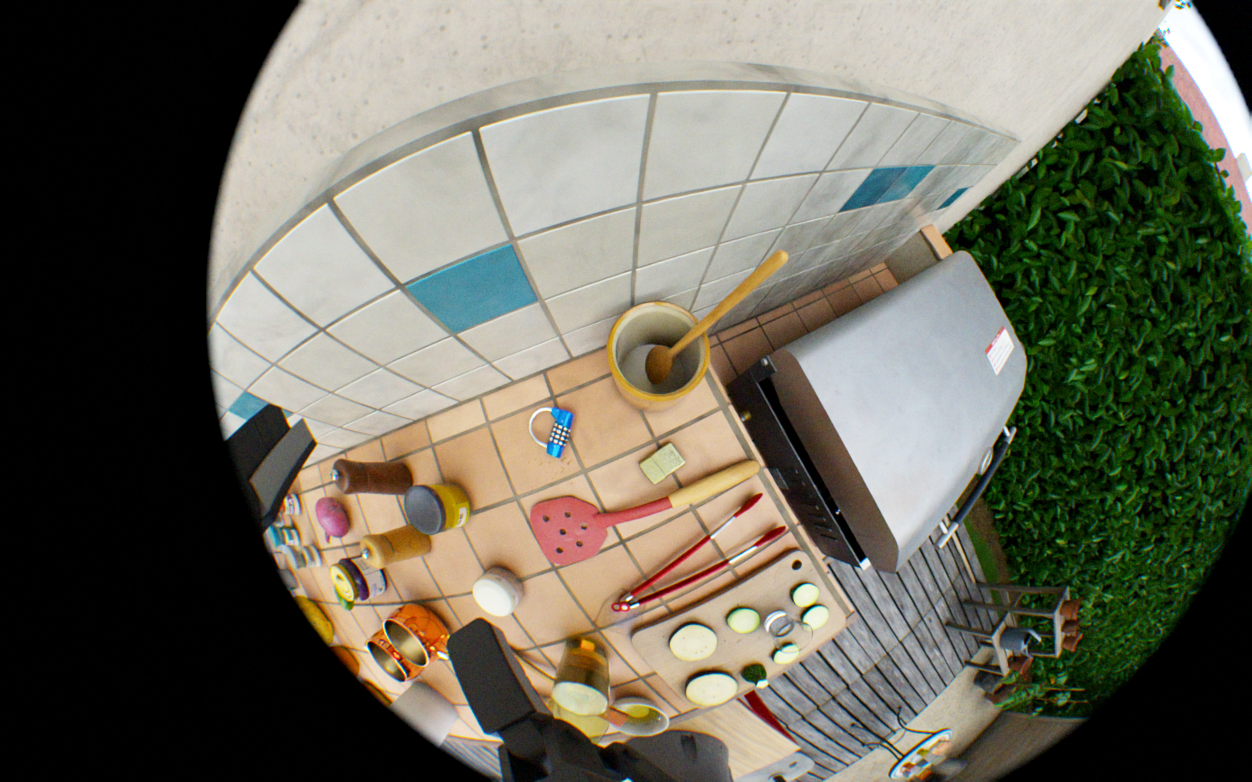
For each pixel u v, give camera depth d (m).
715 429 0.470
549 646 0.232
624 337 0.394
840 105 0.235
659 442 0.436
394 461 0.261
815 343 0.455
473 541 0.271
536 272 0.235
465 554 0.255
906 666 0.941
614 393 0.444
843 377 0.442
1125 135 0.538
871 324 0.500
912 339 0.518
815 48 0.198
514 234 0.186
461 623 0.187
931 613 1.146
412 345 0.196
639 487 0.398
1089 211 0.814
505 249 0.192
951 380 0.512
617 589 0.319
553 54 0.120
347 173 0.066
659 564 0.356
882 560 0.398
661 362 0.435
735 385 0.640
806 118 0.234
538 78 0.126
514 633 0.221
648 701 0.211
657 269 0.345
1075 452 1.036
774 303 0.787
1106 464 0.823
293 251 0.051
